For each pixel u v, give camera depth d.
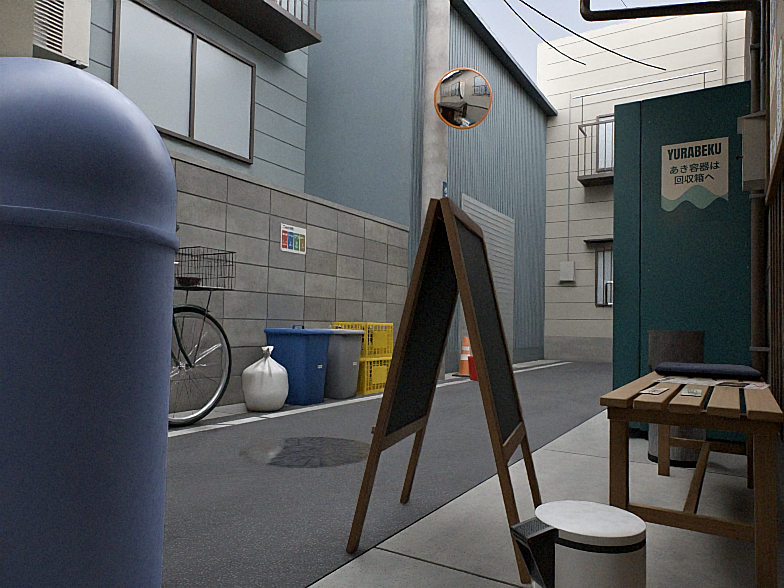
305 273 4.576
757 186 2.441
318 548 1.439
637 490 2.023
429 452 2.551
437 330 1.697
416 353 1.543
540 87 10.589
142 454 1.013
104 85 1.025
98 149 0.939
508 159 8.693
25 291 0.871
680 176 2.911
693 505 1.380
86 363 0.919
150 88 5.029
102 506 0.938
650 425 2.504
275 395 3.583
